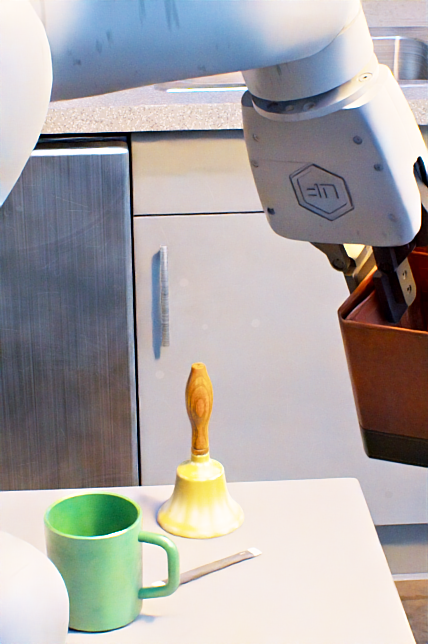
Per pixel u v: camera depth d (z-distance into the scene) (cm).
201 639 121.9
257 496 145.1
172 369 243.0
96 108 222.1
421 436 91.3
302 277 238.8
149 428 246.6
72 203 227.2
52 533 120.5
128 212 228.9
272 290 239.2
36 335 234.7
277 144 86.1
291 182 87.6
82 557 119.8
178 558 122.0
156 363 242.4
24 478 243.8
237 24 63.9
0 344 234.8
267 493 145.7
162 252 230.9
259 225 235.0
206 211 233.5
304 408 247.4
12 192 225.9
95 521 127.3
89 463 243.7
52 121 222.3
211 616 125.2
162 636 122.4
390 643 121.1
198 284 237.9
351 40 80.9
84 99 226.5
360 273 92.8
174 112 223.2
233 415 246.9
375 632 122.7
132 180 230.9
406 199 85.1
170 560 121.9
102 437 242.1
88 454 243.1
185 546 136.2
